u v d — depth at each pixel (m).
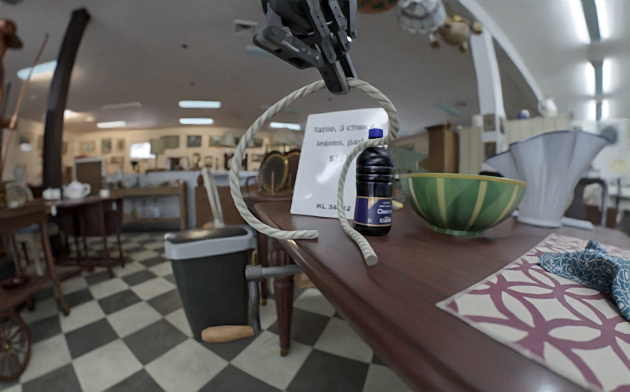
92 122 4.852
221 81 4.019
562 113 2.536
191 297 0.846
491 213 0.242
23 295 0.455
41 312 0.673
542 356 0.050
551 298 0.090
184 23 1.999
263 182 1.424
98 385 0.463
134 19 1.605
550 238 0.258
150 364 0.681
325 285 0.170
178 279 0.811
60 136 1.392
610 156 1.788
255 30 2.398
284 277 0.777
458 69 2.849
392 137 0.230
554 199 0.354
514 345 0.064
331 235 0.302
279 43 0.125
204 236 0.887
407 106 5.145
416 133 7.776
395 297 0.128
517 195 0.221
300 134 9.341
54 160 1.352
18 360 0.305
